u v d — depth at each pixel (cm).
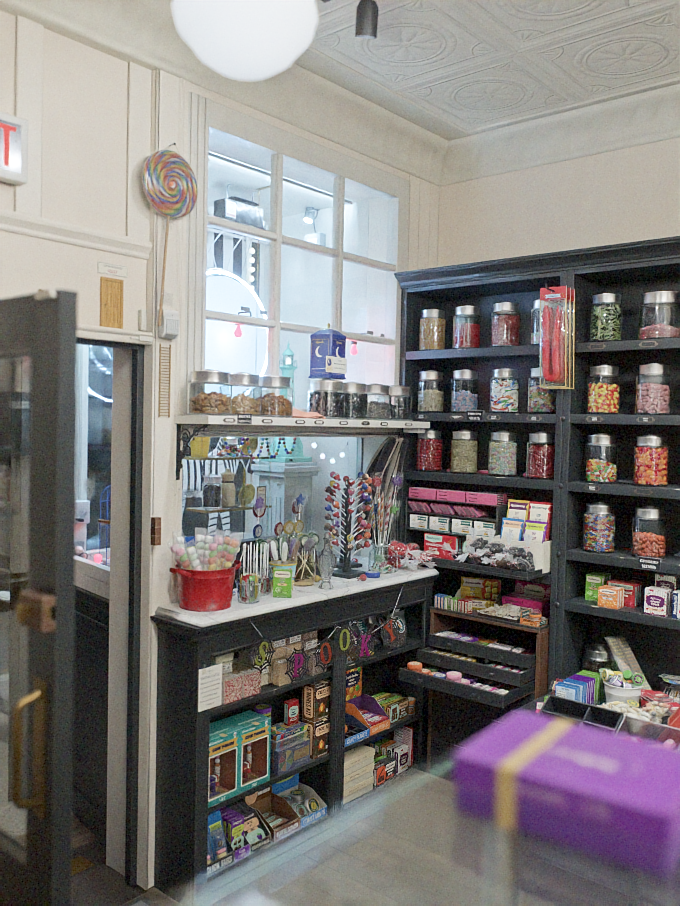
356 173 381.8
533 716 111.0
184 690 294.6
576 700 318.6
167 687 301.1
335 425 347.0
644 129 359.5
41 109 265.7
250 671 315.0
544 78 336.5
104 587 339.6
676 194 353.9
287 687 327.9
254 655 305.7
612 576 373.4
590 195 379.2
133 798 306.1
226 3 157.2
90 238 280.6
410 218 415.3
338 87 348.1
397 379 412.0
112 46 279.7
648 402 332.9
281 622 320.9
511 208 406.0
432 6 281.1
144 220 297.4
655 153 359.5
